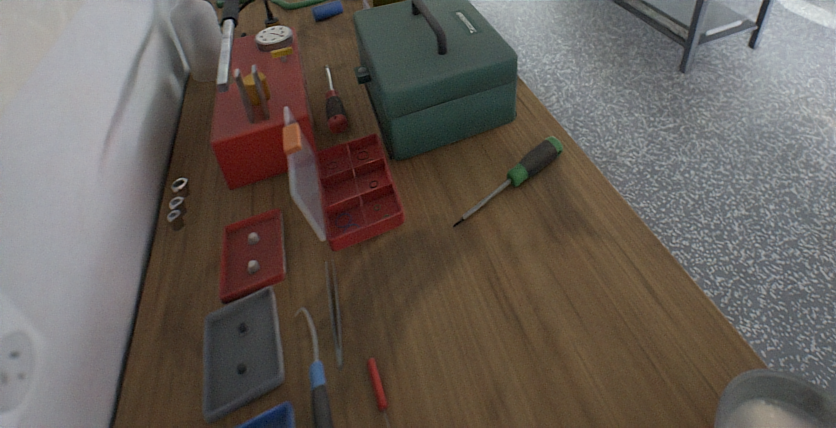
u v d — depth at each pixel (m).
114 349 0.454
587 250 0.561
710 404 0.425
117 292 0.482
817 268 1.417
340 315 0.498
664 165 1.788
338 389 0.438
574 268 0.541
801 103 2.103
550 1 3.042
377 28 0.763
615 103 2.118
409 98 0.632
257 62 0.760
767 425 0.402
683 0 2.655
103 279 0.462
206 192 0.645
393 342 0.474
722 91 2.187
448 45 0.714
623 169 1.773
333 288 0.524
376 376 0.441
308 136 0.660
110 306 0.464
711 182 1.713
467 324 0.488
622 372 0.448
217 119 0.637
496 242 0.572
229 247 0.567
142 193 0.592
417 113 0.651
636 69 2.353
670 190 1.683
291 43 0.812
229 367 0.453
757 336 1.251
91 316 0.429
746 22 2.479
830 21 2.763
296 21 1.078
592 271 0.538
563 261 0.549
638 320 0.490
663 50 2.506
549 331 0.481
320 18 1.072
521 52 2.505
